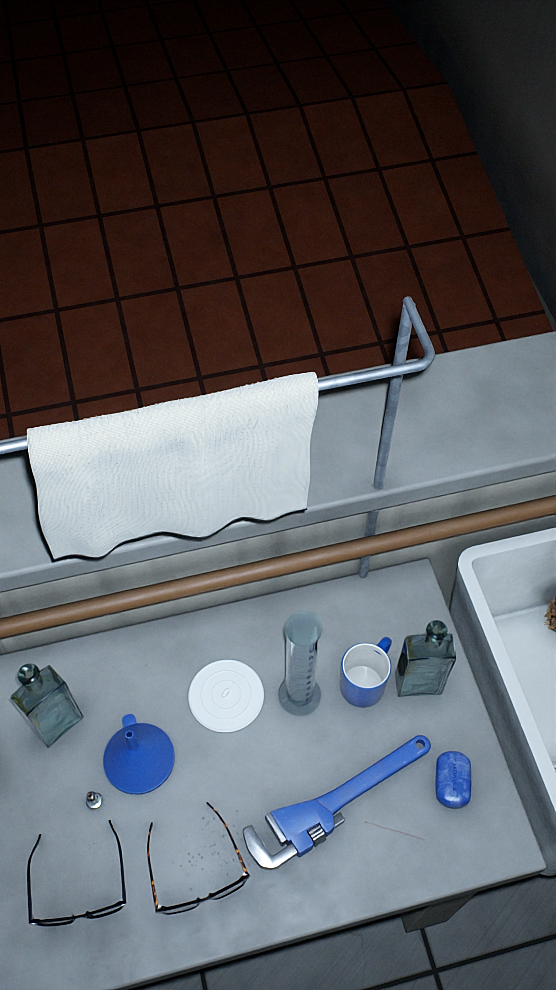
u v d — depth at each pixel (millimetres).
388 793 1510
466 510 1627
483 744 1553
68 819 1486
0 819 1485
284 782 1518
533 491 1631
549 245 3438
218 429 1049
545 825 1530
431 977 2087
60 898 1424
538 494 1645
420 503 1565
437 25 4015
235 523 1428
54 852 1460
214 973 2088
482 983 2081
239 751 1545
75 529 1125
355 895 1429
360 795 1508
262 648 1641
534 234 3536
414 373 1584
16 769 1527
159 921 1408
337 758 1540
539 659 1878
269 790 1512
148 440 1031
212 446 1069
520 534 1764
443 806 1500
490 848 1466
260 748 1548
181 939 1395
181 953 1386
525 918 2151
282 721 1572
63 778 1520
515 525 1726
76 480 1045
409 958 2107
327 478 1471
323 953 2111
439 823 1486
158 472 1091
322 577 1705
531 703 1829
